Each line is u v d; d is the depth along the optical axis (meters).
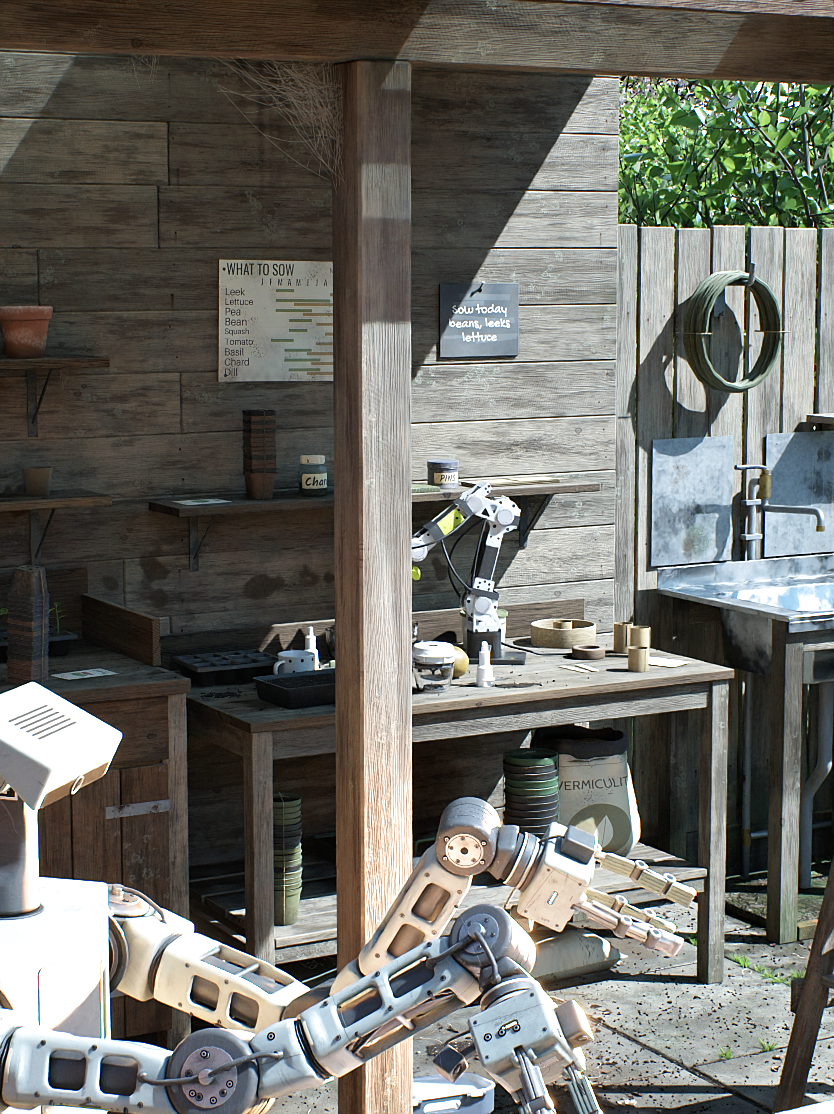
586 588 6.248
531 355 6.074
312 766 5.890
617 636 5.865
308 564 5.818
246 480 5.619
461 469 6.009
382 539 3.217
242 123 5.590
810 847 6.461
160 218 5.512
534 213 6.028
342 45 3.106
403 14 3.146
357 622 3.225
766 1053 5.240
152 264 5.516
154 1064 2.324
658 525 6.444
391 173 3.158
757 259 6.518
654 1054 5.235
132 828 4.977
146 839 4.996
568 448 6.167
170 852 5.042
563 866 2.550
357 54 3.119
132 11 2.953
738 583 6.546
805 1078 4.761
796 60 3.485
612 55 3.321
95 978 2.664
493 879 5.596
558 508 6.172
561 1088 5.023
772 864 6.063
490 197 5.957
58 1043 2.356
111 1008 5.001
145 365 5.536
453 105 5.872
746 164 12.755
